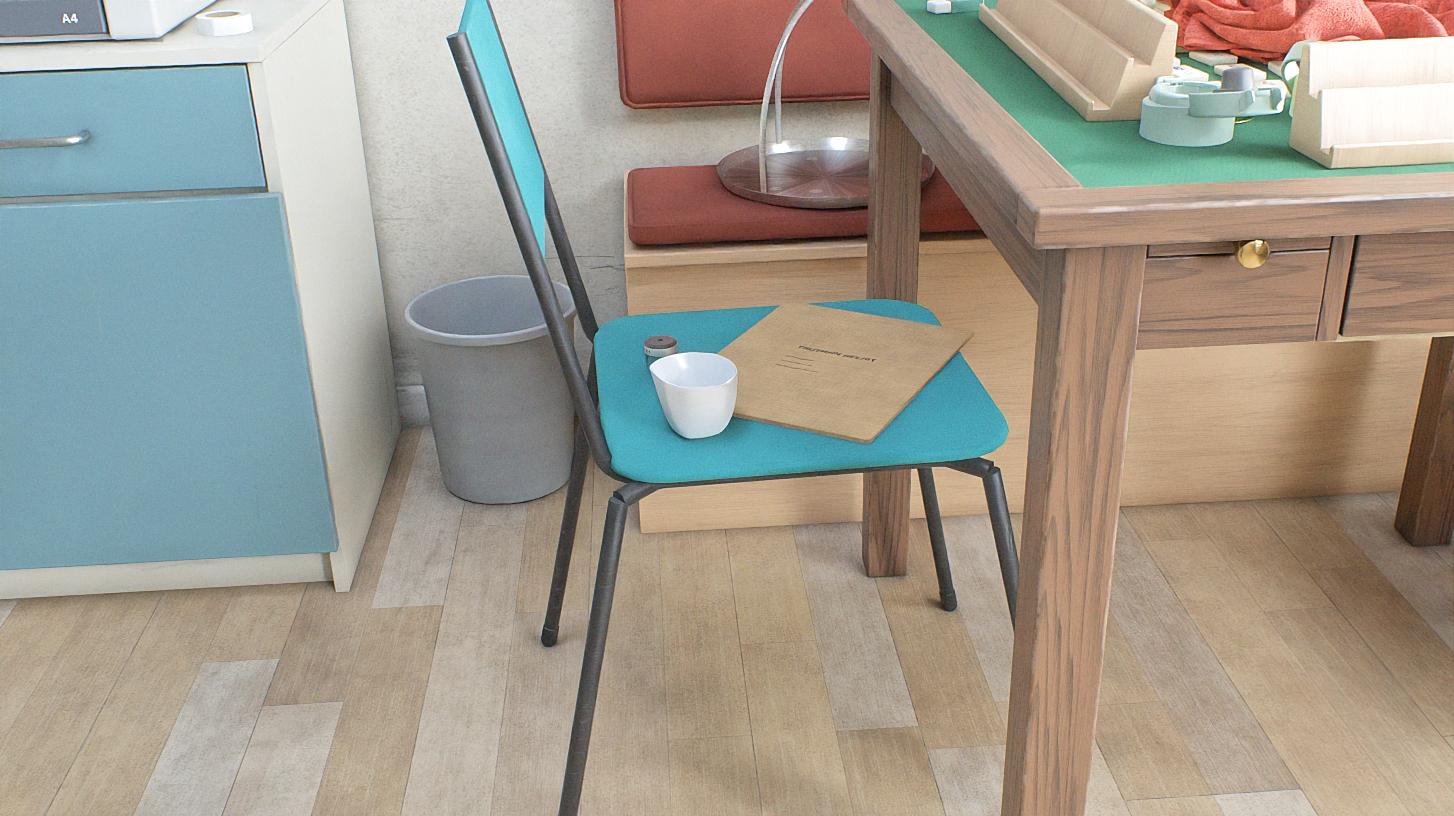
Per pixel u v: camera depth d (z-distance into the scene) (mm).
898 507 1857
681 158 2207
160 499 1805
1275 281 958
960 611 1825
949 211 1851
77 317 1695
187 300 1695
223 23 1648
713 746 1594
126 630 1833
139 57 1588
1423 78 977
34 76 1591
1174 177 943
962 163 1274
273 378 1745
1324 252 951
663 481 1230
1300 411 2008
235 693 1705
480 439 2052
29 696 1710
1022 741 1101
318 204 1839
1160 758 1557
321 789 1545
